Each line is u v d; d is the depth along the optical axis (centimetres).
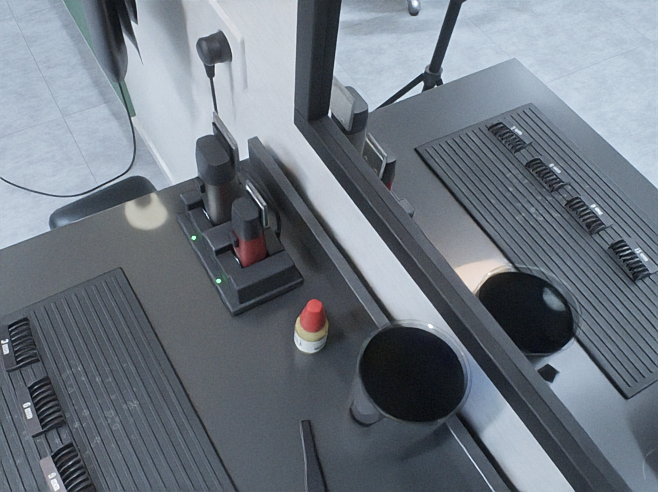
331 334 61.8
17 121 186.5
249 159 72.4
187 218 66.6
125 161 180.6
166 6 86.3
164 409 56.0
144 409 56.0
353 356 60.6
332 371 59.6
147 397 56.5
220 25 65.5
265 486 53.5
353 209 56.7
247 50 63.4
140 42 118.5
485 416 51.2
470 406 53.1
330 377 59.3
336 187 58.1
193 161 126.6
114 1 76.1
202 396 57.5
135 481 52.5
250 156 71.3
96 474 52.6
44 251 64.9
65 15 215.1
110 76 80.1
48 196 171.9
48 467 51.7
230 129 85.4
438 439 56.4
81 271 63.9
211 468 53.4
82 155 180.8
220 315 62.1
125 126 188.1
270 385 58.5
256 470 54.2
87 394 56.4
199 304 62.7
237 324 61.7
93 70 200.7
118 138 185.3
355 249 61.3
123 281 63.0
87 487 51.3
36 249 65.0
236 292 58.4
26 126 185.6
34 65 200.3
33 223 166.6
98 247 65.6
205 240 61.4
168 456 53.9
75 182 175.2
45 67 200.1
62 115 188.9
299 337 56.8
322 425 56.7
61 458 53.1
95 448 53.8
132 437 54.5
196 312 62.2
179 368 58.8
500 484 50.2
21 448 53.2
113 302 61.5
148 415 55.7
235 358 59.7
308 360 60.1
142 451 53.9
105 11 70.5
